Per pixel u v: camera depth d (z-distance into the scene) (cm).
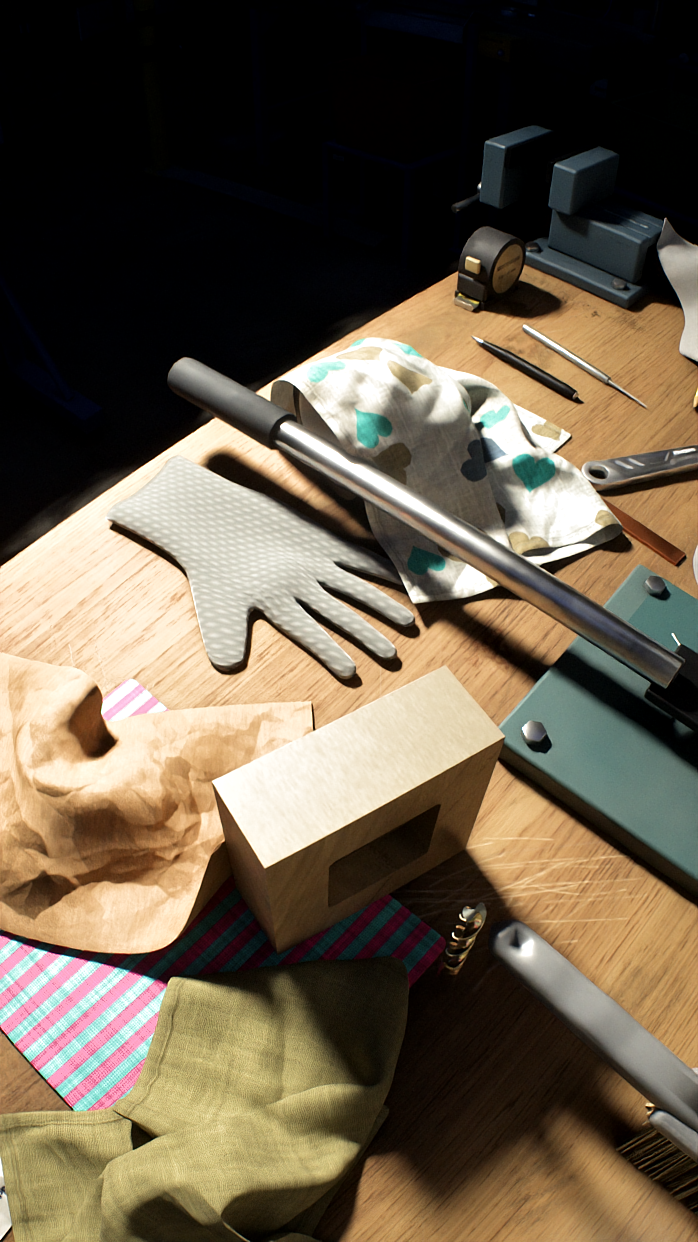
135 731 49.5
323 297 243.2
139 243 268.6
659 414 70.0
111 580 58.2
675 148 201.3
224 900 44.3
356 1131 35.9
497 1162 35.7
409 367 60.2
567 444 67.1
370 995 39.7
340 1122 35.8
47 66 453.6
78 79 340.0
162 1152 33.0
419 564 57.6
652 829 44.8
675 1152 33.2
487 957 42.6
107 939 42.1
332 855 35.6
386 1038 38.0
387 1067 36.8
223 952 42.5
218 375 60.5
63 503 190.0
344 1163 34.9
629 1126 36.4
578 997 34.3
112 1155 34.8
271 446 58.5
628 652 46.5
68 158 328.4
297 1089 37.6
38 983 40.9
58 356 226.8
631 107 212.3
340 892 41.3
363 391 55.4
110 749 48.8
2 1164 34.4
